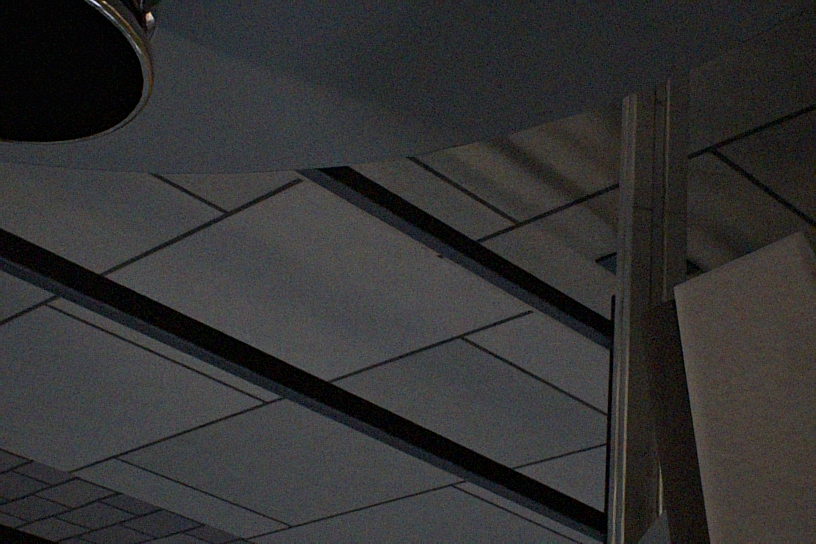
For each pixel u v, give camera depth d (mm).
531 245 2110
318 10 491
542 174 1951
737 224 2014
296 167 574
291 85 528
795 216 1984
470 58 505
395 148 556
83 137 463
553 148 1897
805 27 1652
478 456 1753
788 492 56
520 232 2082
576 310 1960
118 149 575
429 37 498
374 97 530
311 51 510
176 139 565
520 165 1937
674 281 1069
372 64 513
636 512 989
